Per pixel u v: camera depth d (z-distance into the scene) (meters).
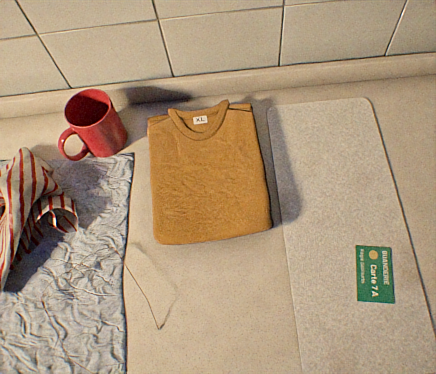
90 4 0.590
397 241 0.606
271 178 0.672
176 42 0.673
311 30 0.669
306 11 0.632
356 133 0.695
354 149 0.682
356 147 0.683
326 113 0.718
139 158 0.708
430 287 0.575
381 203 0.635
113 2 0.590
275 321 0.571
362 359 0.537
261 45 0.693
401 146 0.681
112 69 0.720
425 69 0.727
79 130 0.635
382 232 0.614
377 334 0.549
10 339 0.583
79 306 0.599
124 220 0.656
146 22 0.630
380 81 0.745
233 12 0.625
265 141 0.705
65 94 0.722
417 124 0.698
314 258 0.604
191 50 0.692
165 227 0.605
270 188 0.664
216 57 0.712
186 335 0.571
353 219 0.627
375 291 0.574
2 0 0.569
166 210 0.619
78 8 0.594
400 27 0.675
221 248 0.625
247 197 0.621
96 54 0.683
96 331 0.581
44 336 0.582
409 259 0.592
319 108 0.724
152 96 0.745
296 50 0.710
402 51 0.729
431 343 0.538
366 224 0.621
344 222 0.626
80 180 0.696
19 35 0.631
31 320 0.594
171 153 0.669
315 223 0.628
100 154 0.702
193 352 0.560
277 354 0.551
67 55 0.680
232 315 0.579
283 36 0.677
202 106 0.748
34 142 0.741
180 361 0.556
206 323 0.576
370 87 0.740
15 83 0.732
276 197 0.656
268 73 0.710
